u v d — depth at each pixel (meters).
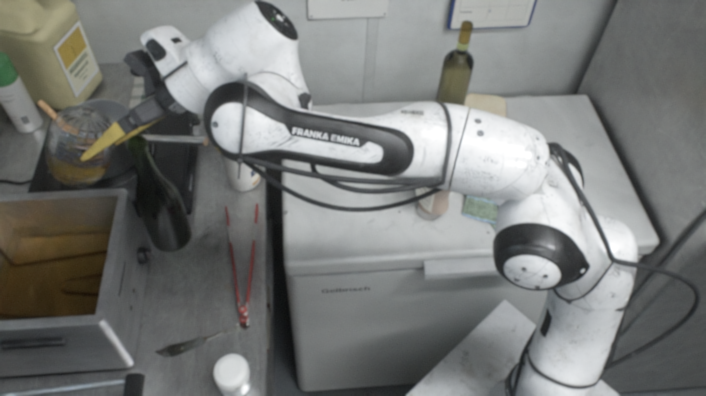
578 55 1.711
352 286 1.375
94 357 1.001
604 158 1.478
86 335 0.933
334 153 0.692
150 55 0.789
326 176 0.696
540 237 0.701
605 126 1.568
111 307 0.944
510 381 1.147
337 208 0.793
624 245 0.760
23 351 0.960
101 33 1.519
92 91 1.492
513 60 1.705
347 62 1.661
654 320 1.475
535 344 0.938
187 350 1.089
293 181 1.410
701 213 1.215
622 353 1.641
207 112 0.701
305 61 1.645
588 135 1.527
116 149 1.211
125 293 1.020
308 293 1.384
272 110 0.682
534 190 0.718
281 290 2.182
